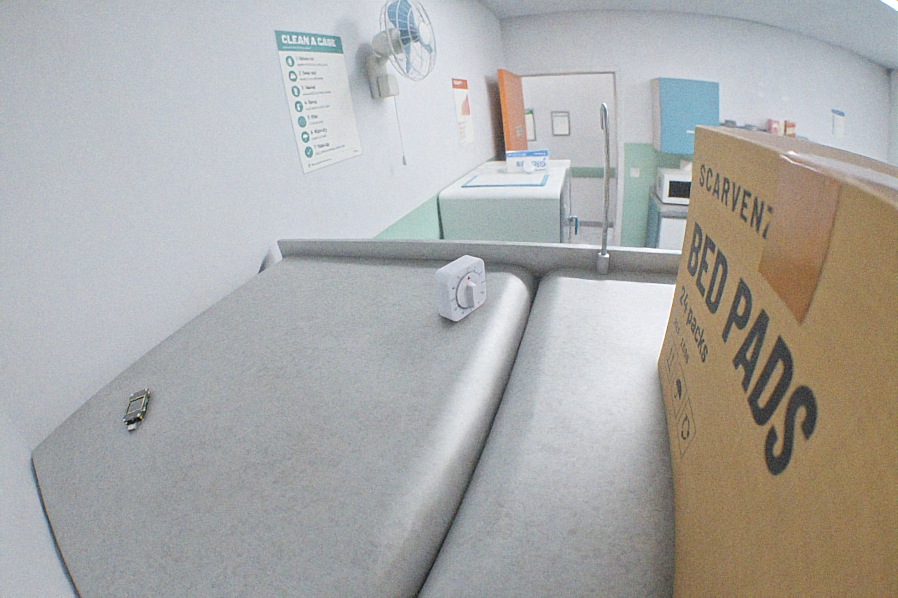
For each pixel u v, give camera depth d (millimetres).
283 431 310
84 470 242
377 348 418
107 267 445
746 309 133
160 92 483
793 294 90
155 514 212
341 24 920
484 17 2297
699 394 183
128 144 450
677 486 183
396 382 359
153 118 485
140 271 509
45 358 330
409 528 218
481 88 2270
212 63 573
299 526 217
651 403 270
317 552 197
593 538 179
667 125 2312
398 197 1362
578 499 209
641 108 2601
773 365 100
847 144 1565
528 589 158
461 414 314
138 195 489
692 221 222
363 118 1101
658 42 2215
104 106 386
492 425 324
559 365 342
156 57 451
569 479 226
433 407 320
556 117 4169
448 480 261
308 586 172
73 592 110
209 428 317
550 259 538
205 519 216
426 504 237
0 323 252
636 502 193
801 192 82
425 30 985
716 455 137
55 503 187
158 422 325
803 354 79
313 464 273
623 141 2820
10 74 193
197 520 214
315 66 857
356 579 179
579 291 461
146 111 467
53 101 291
